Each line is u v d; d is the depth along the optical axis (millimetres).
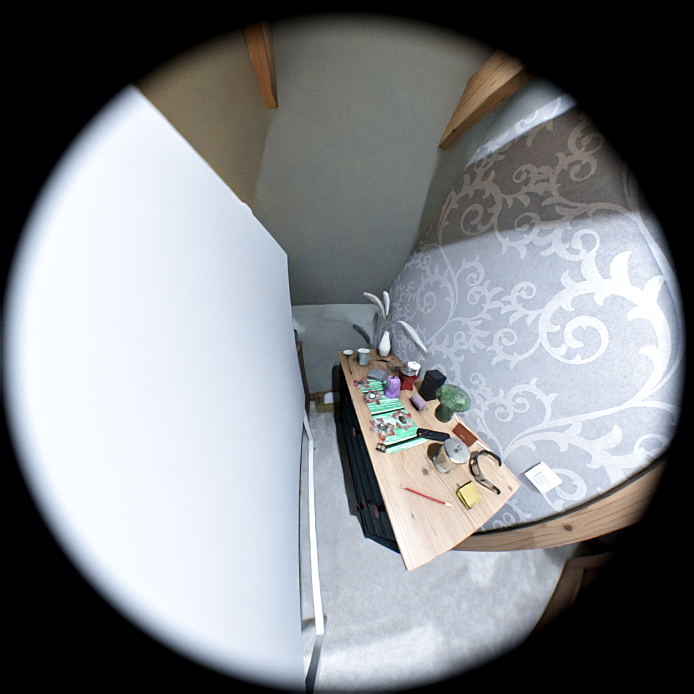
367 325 1495
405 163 277
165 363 72
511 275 261
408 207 467
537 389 213
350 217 533
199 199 72
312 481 762
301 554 409
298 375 730
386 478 322
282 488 262
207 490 79
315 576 253
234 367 184
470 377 477
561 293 132
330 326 1429
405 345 1005
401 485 296
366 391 717
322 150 241
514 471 223
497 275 309
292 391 559
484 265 347
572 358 122
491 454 289
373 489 405
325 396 1727
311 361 1579
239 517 101
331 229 593
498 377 350
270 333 355
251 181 293
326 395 1734
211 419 120
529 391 237
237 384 188
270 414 302
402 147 221
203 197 75
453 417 506
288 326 568
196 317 110
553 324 166
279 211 452
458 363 544
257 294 270
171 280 73
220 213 111
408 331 787
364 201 453
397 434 467
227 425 146
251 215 189
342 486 869
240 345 206
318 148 233
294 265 804
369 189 398
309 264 818
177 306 84
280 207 435
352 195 425
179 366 87
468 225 349
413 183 352
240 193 323
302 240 636
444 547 128
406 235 632
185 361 95
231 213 132
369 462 459
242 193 326
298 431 566
